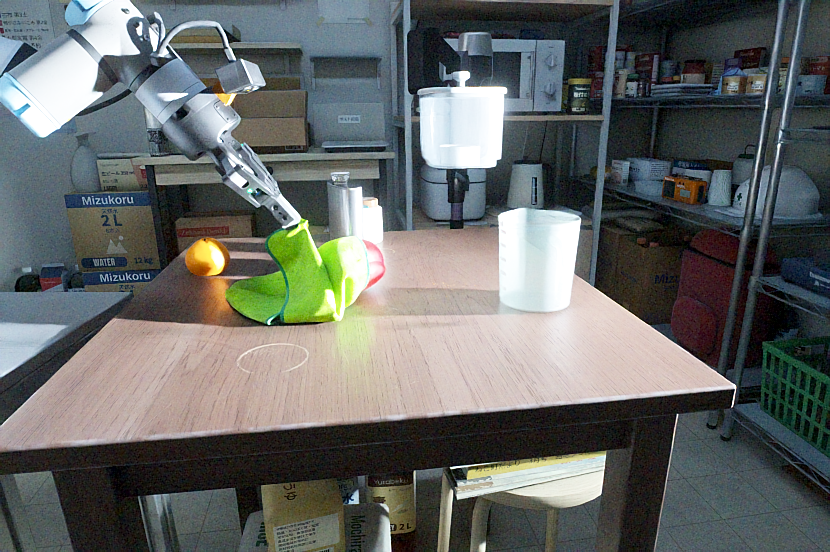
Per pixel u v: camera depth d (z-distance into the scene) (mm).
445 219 2121
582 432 497
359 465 473
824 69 1457
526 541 1198
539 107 2032
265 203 614
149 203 2102
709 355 1741
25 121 501
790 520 1241
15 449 378
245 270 798
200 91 562
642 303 2039
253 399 441
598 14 2016
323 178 1948
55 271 2253
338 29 2214
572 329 575
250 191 584
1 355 542
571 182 2508
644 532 529
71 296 717
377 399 440
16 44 567
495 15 2121
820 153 1664
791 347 1453
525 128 2449
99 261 2147
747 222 1419
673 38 2364
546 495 706
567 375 477
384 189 1989
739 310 1624
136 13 543
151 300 675
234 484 461
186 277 767
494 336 560
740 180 1773
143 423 408
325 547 861
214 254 753
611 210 2372
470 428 427
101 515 437
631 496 513
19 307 677
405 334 567
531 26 2321
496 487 710
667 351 521
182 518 1272
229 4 2128
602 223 2374
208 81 2192
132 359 514
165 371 490
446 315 618
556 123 2463
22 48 538
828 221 1498
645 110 2505
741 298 1611
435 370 488
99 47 520
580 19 2164
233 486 461
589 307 638
